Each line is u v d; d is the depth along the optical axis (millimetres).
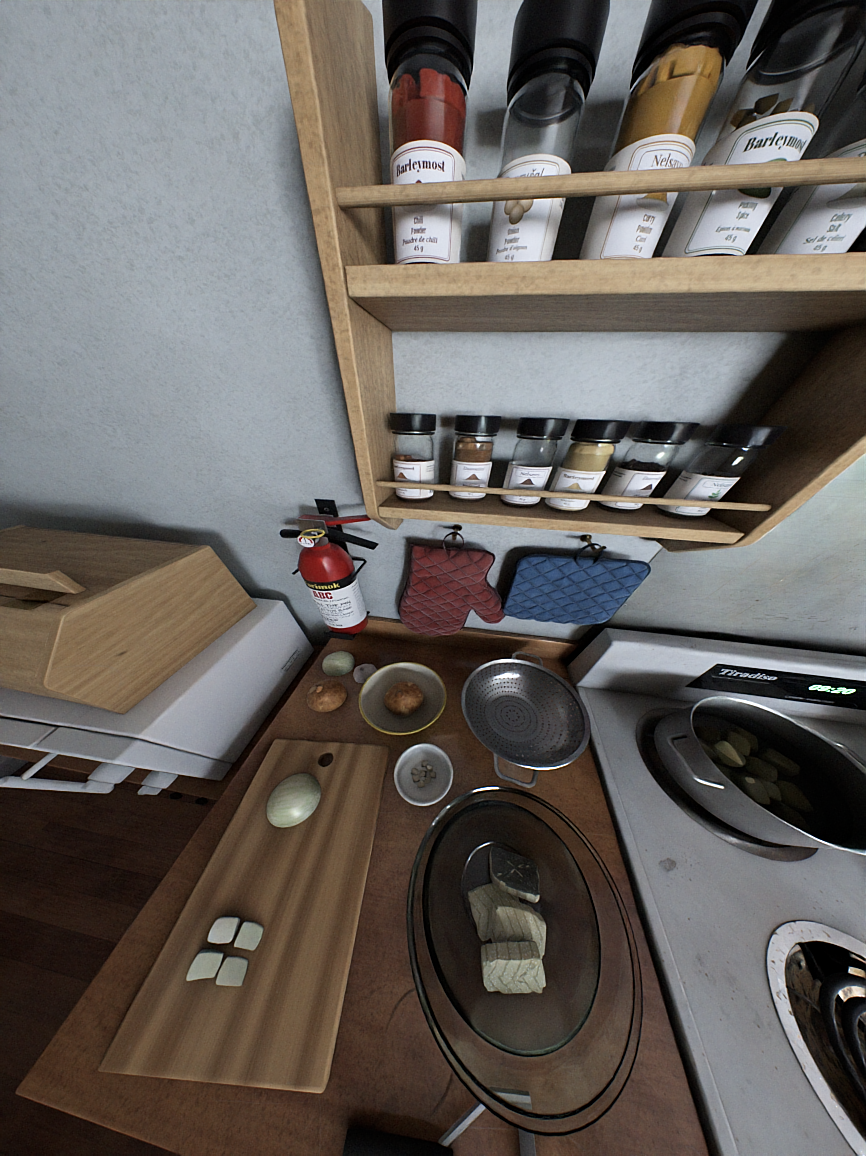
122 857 860
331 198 144
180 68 172
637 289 154
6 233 241
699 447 286
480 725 470
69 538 438
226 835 352
